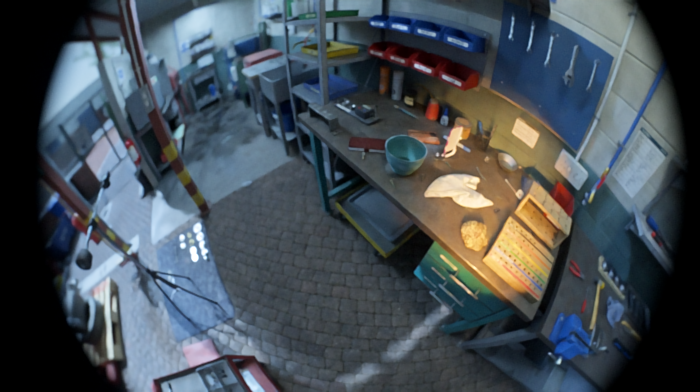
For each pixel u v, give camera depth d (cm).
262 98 286.4
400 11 99.5
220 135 268.1
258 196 191.3
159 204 171.4
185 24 203.3
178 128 263.4
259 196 191.4
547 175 77.3
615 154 32.6
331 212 181.2
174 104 227.2
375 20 104.2
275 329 108.6
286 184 203.3
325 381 83.0
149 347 51.4
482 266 57.8
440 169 89.3
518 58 62.4
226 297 118.2
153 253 124.8
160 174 197.8
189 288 113.5
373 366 93.6
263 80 183.8
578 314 30.8
